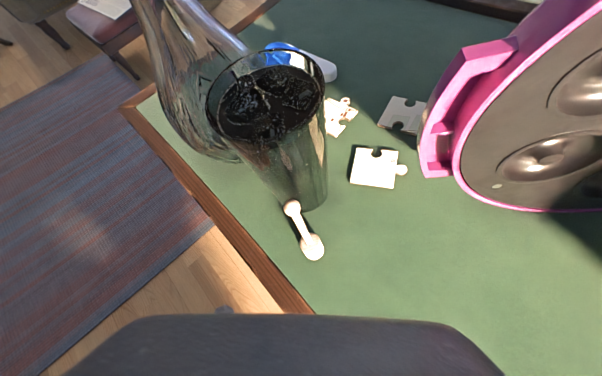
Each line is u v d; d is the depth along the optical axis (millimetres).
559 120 180
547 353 234
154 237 1188
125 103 468
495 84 160
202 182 370
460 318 251
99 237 1239
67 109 1672
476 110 172
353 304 269
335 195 324
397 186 315
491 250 270
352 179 325
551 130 187
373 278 276
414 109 354
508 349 238
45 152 1538
